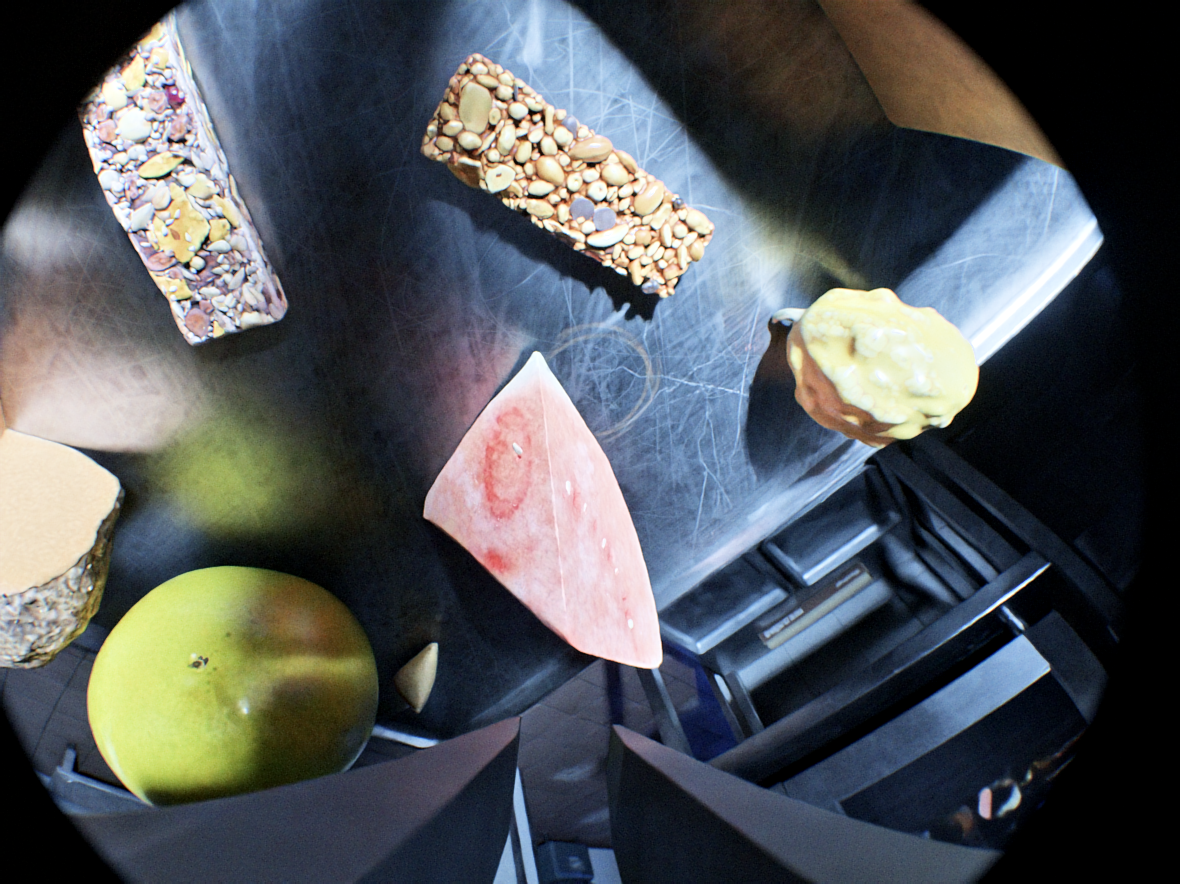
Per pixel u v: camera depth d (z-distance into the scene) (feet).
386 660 1.001
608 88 0.512
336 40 0.438
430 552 0.853
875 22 0.438
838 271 0.696
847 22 0.473
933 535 5.203
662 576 1.019
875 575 5.224
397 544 0.828
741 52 0.510
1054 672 2.344
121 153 0.418
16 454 0.557
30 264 0.475
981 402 4.006
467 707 1.164
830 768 2.889
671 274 0.603
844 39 0.504
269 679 0.583
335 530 0.785
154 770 0.521
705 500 0.915
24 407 0.565
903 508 4.625
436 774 0.175
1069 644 2.344
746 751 3.161
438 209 0.553
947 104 0.460
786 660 5.607
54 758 5.510
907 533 4.894
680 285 0.664
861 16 0.446
